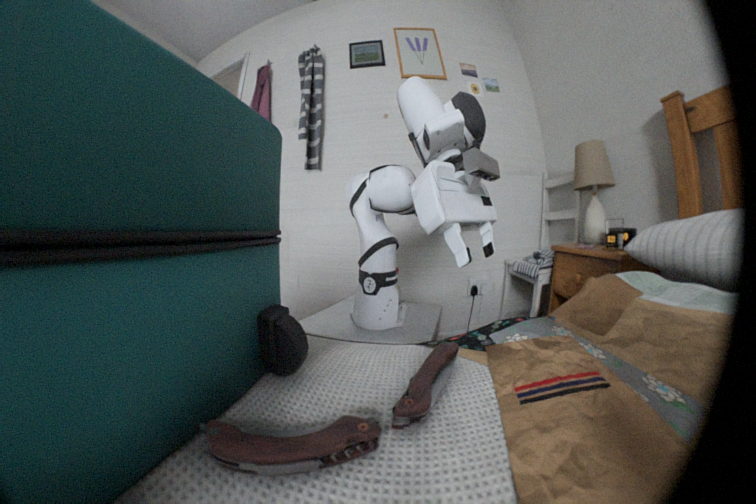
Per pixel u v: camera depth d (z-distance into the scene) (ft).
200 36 5.196
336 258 4.369
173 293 0.289
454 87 3.698
